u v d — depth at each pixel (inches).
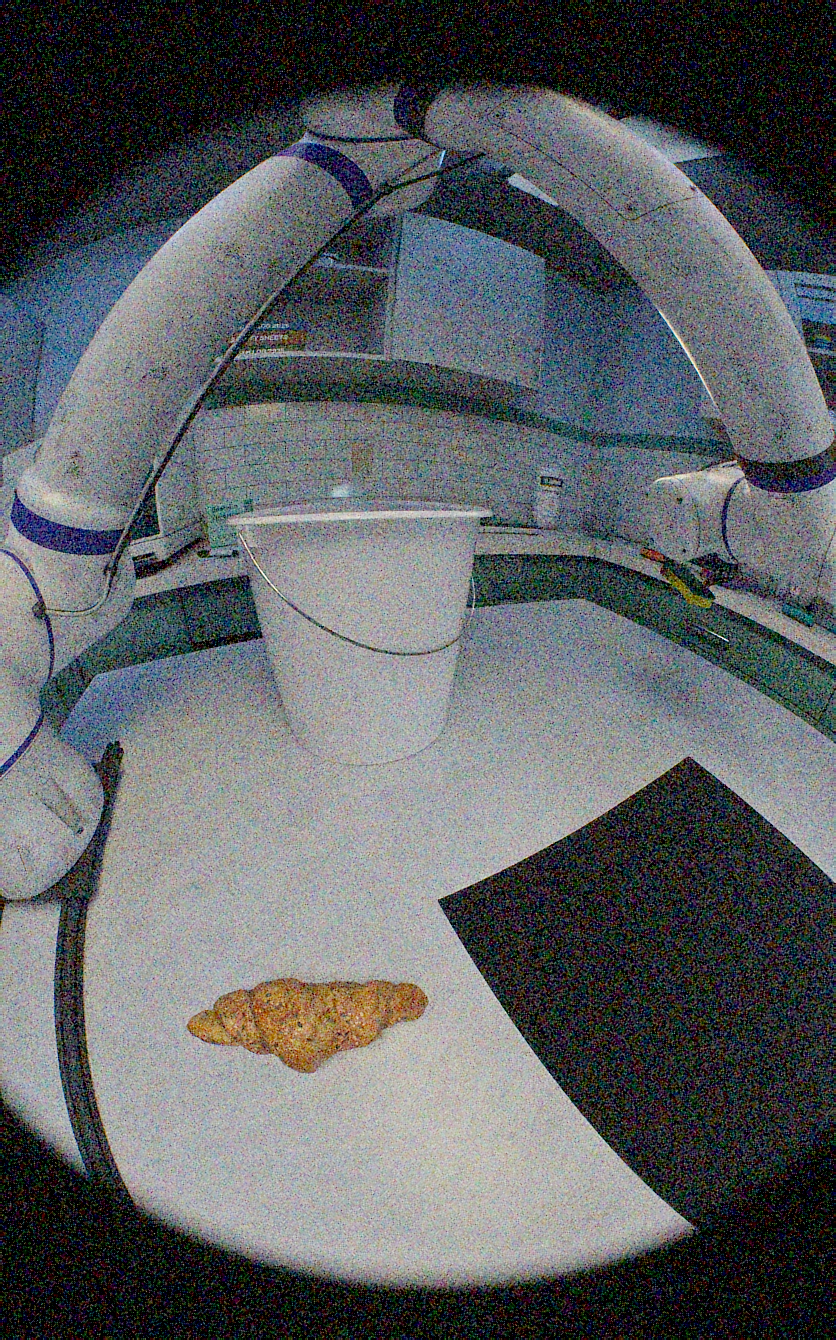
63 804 7.84
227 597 28.45
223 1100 3.55
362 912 9.49
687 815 12.62
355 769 15.00
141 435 7.45
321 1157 2.80
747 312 2.87
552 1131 3.60
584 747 16.84
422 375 37.31
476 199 18.18
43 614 7.10
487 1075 5.28
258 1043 4.76
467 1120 4.14
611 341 46.12
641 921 8.86
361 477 48.33
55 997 3.32
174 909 8.23
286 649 12.31
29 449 12.15
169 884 8.95
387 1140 3.54
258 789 13.45
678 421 43.08
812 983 4.59
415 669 13.25
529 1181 2.27
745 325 3.21
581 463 62.93
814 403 3.65
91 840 8.45
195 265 3.67
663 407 44.34
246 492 41.99
